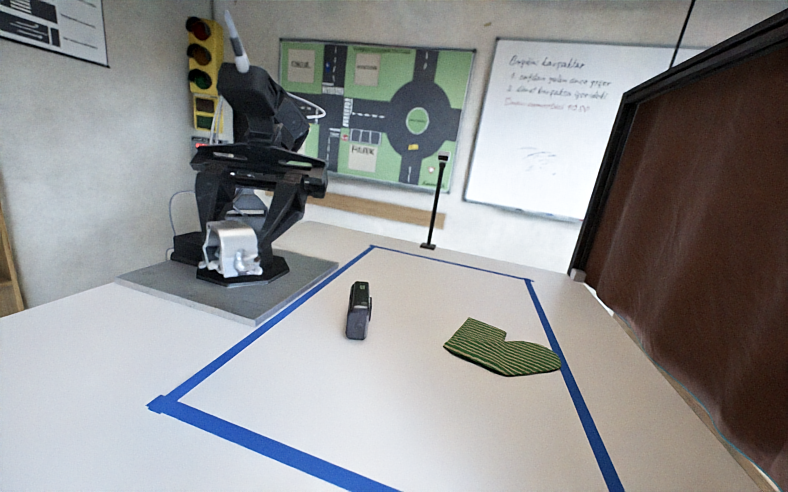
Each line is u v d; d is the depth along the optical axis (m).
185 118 2.258
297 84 2.230
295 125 0.427
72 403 0.377
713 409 0.505
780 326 0.420
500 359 0.567
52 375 0.412
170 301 0.619
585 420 0.464
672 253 0.678
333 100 2.184
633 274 0.818
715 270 0.548
